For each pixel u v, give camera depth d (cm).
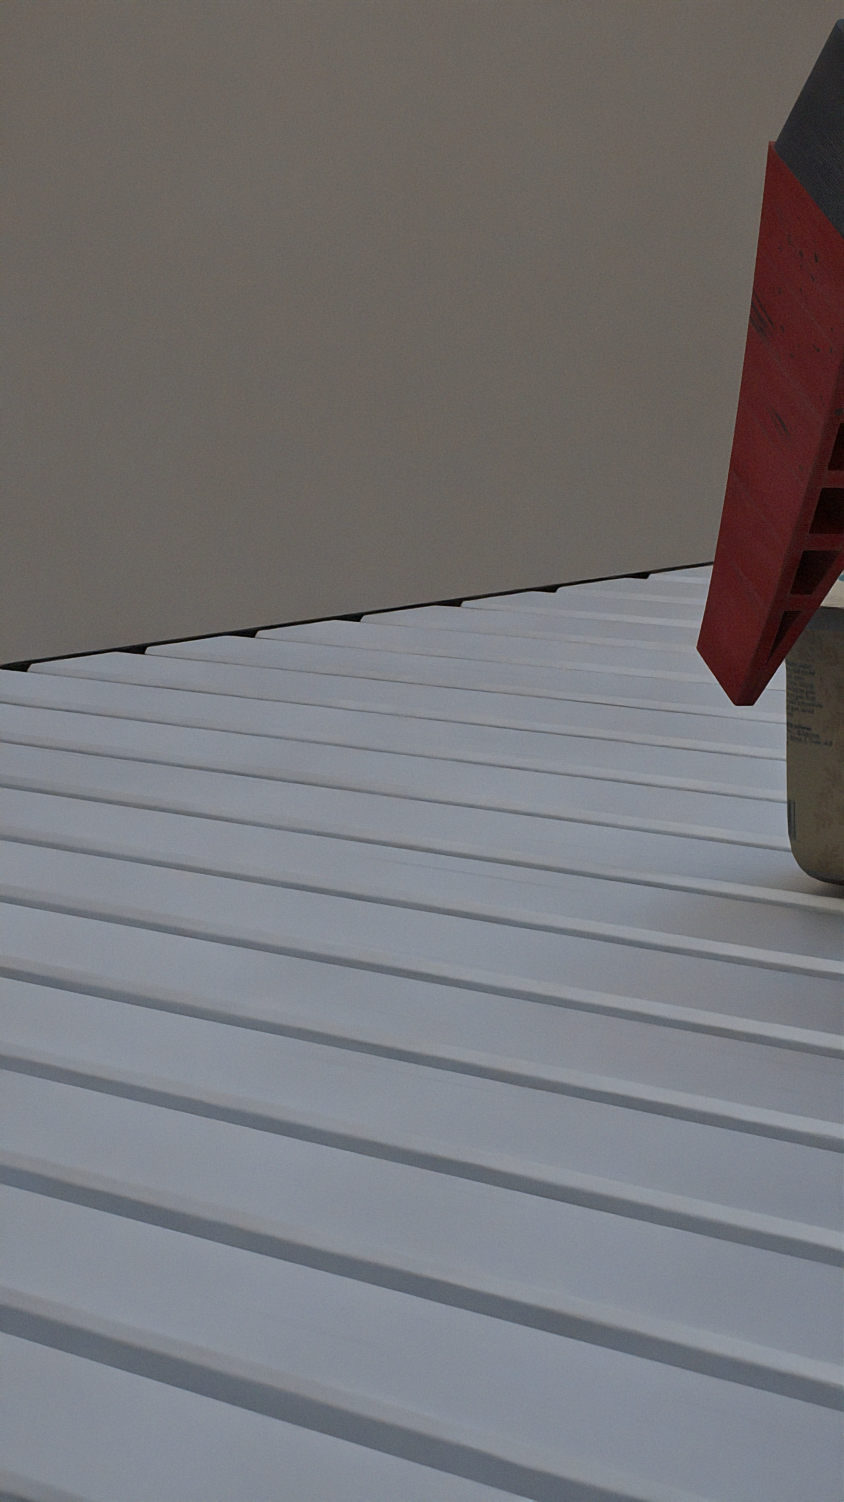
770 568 61.1
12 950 63.1
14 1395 40.3
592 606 107.3
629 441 113.9
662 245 114.1
